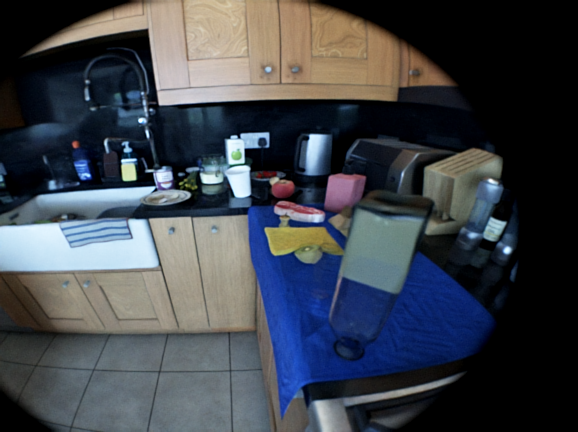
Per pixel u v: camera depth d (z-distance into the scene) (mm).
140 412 955
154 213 843
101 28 752
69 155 1330
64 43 771
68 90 1136
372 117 1109
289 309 391
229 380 1092
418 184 650
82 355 1233
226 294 1098
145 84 1139
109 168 1306
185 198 903
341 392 263
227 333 1352
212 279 1046
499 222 487
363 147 850
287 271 484
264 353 901
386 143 814
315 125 1259
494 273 426
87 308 1152
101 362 1194
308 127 1265
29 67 1047
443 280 427
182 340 1321
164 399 1013
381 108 1026
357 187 685
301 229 639
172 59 833
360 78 866
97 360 1206
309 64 844
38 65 1048
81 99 1166
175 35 785
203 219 881
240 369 1143
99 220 861
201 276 1059
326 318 371
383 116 1023
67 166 1365
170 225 893
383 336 330
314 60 835
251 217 789
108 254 938
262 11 736
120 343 1310
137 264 967
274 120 1246
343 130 1271
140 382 1092
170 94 908
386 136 1015
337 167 1331
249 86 895
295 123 1254
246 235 921
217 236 922
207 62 842
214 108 1212
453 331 319
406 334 328
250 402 987
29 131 1242
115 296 1112
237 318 1194
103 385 1074
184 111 1218
